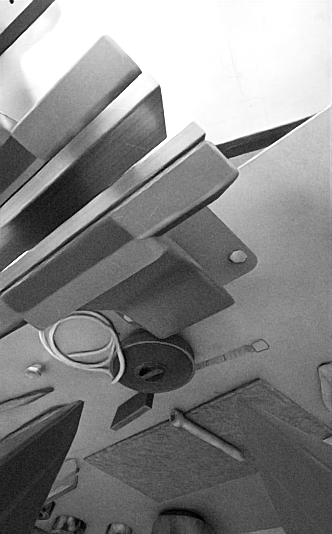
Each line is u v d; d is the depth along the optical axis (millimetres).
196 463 268
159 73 173
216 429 243
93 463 292
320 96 167
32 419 280
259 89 169
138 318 123
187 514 309
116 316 210
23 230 67
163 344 181
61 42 173
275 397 218
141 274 85
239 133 181
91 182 64
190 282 111
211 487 288
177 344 186
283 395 218
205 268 168
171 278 106
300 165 149
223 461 261
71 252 58
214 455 259
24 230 67
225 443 241
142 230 54
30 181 53
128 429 266
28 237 74
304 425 227
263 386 215
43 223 70
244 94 172
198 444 256
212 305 117
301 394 218
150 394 223
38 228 72
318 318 187
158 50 168
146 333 196
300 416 223
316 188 153
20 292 65
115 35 168
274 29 157
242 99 173
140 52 170
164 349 181
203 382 227
